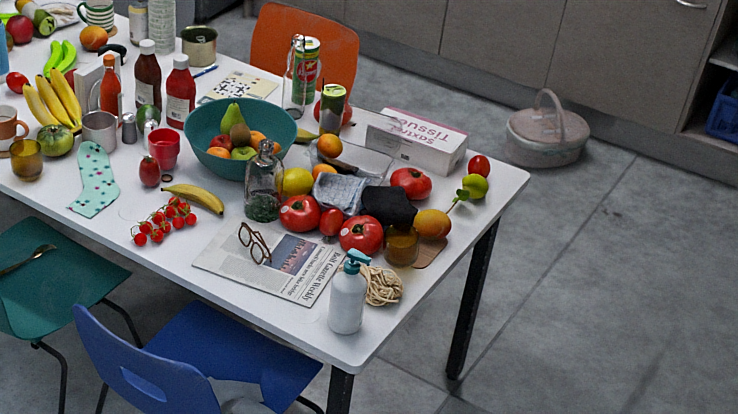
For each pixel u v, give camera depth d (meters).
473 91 4.282
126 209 2.489
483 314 3.278
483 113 4.177
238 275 2.300
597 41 3.789
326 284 2.284
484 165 2.548
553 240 3.563
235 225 2.435
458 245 2.393
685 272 3.439
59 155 2.637
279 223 2.452
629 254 3.508
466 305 2.867
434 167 2.597
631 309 3.300
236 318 3.258
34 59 3.034
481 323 3.247
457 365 3.007
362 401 2.996
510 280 3.403
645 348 3.167
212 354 2.533
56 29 3.174
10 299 2.688
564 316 3.274
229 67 3.005
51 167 2.620
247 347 2.545
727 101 3.656
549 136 3.819
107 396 3.005
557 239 3.567
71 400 2.993
